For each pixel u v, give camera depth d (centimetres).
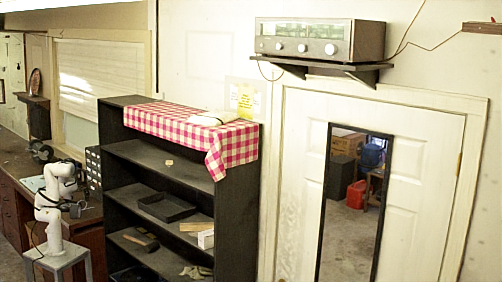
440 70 166.6
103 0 99.8
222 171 212.5
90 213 328.8
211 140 219.9
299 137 223.1
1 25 561.6
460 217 165.4
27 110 510.9
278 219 240.7
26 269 276.6
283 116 229.1
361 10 188.6
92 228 325.6
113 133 314.5
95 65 376.4
